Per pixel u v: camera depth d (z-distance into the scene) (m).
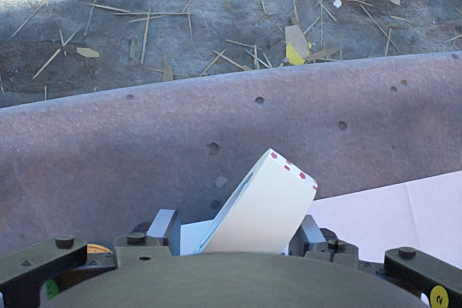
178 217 0.181
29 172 0.206
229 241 0.160
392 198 0.230
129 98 0.220
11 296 0.110
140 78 1.101
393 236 0.226
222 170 0.220
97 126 0.215
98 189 0.209
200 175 0.218
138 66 1.105
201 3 1.163
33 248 0.132
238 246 0.160
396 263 0.134
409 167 0.236
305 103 0.233
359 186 0.229
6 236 0.199
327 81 0.237
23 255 0.126
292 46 1.175
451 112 0.246
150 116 0.219
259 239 0.160
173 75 1.115
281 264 0.053
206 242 0.168
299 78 0.235
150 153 0.216
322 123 0.232
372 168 0.232
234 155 0.222
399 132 0.238
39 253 0.128
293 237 0.178
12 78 1.051
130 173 0.213
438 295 0.117
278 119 0.229
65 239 0.136
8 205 0.201
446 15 1.283
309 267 0.053
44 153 0.208
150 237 0.148
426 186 0.234
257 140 0.225
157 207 0.212
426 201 0.233
